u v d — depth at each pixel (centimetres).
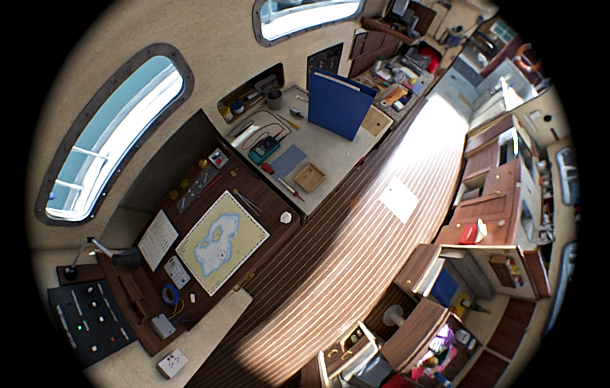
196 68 36.6
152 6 11.4
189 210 65.5
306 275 136.3
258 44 45.3
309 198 68.9
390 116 117.9
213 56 37.4
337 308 129.4
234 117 75.6
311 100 61.8
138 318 36.5
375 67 127.2
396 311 125.8
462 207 122.3
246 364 113.9
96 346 14.5
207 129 100.4
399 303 128.7
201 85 43.8
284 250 141.0
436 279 92.1
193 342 50.4
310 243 142.4
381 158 160.8
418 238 142.5
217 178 68.7
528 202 59.1
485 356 42.6
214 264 60.1
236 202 65.7
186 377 32.6
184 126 82.5
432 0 59.5
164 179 96.1
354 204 150.0
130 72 20.6
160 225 62.5
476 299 84.4
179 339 46.1
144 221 85.5
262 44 46.2
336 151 73.7
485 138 125.4
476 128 148.8
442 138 170.7
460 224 111.8
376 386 68.8
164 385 23.7
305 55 68.3
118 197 42.1
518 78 105.3
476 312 75.9
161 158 83.0
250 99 78.4
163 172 91.5
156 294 53.9
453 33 76.3
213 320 73.5
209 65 39.4
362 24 67.1
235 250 61.5
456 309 79.6
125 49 15.2
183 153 97.0
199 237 62.4
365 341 95.1
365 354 85.1
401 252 139.9
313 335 123.3
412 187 154.2
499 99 111.2
